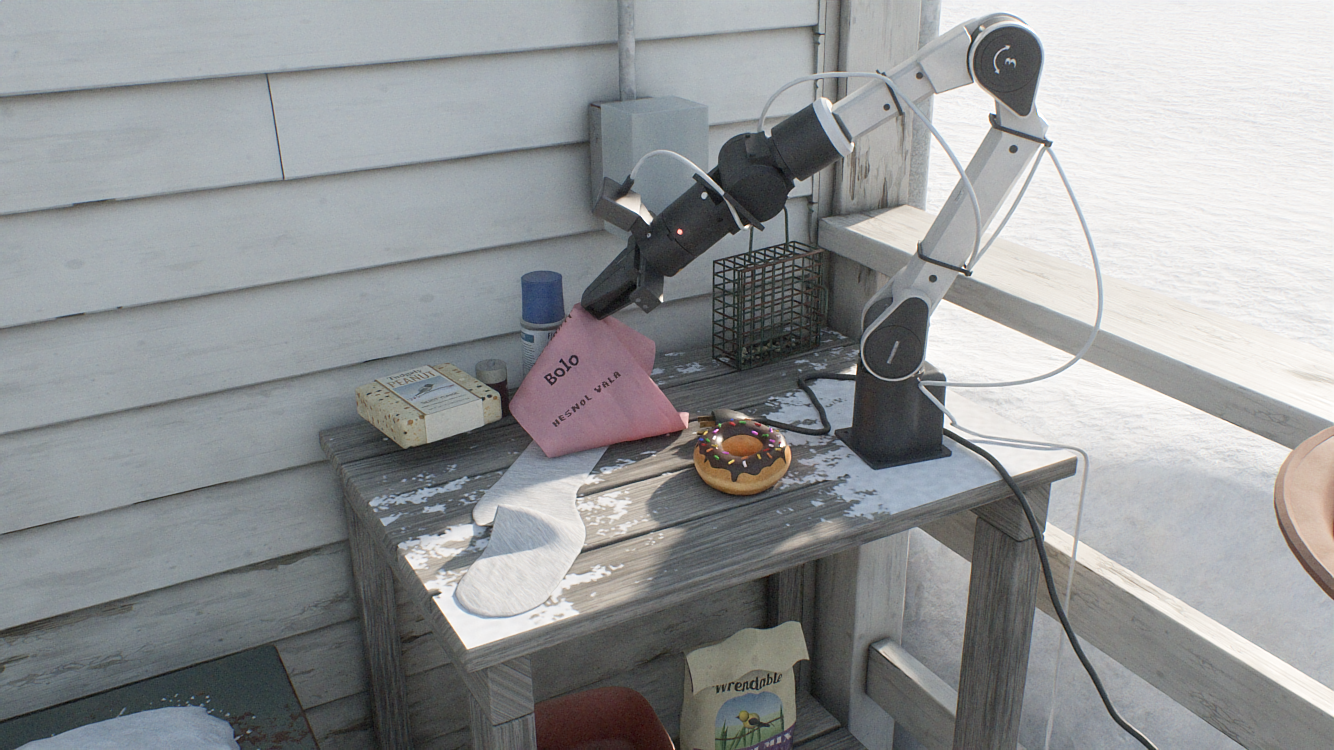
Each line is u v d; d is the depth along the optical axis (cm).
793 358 147.4
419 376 126.3
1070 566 129.9
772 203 113.3
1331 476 73.6
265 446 128.9
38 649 124.8
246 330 124.0
